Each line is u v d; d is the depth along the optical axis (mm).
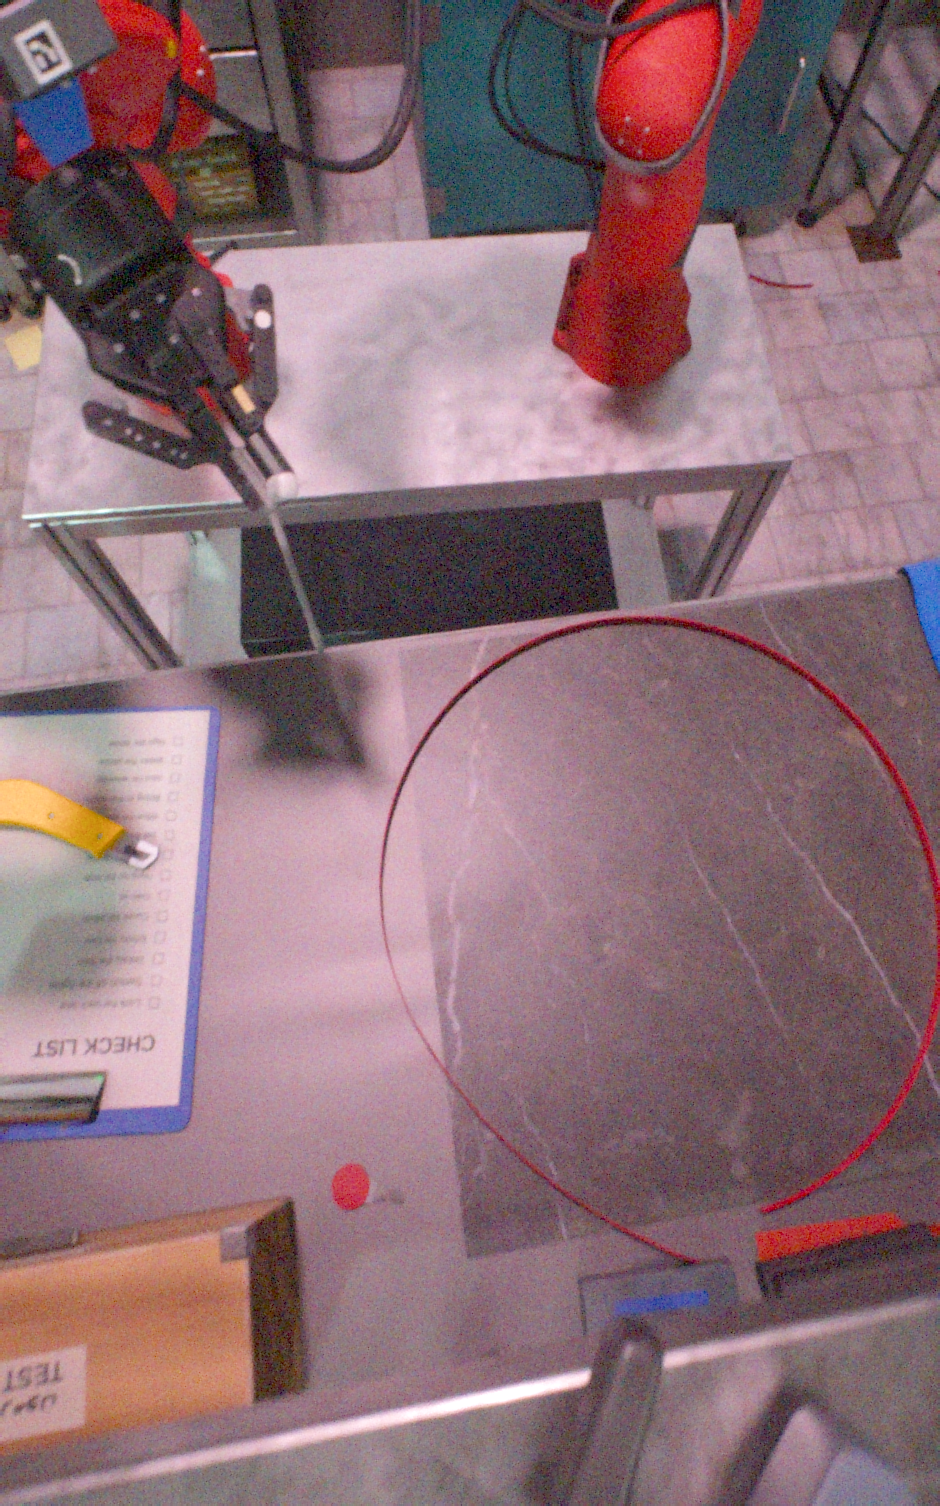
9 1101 585
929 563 779
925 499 1888
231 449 459
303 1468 211
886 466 1915
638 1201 592
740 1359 223
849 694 734
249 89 1593
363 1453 213
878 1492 184
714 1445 216
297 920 652
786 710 726
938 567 776
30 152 380
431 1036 626
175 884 653
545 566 1501
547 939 652
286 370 1047
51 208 390
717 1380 221
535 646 739
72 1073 602
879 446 1934
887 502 1881
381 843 675
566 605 1476
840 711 728
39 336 1946
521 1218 585
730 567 1243
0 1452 427
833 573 1812
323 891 660
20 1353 441
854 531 1852
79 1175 586
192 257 440
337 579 1477
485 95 1702
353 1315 563
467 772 696
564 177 1889
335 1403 227
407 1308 566
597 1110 611
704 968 649
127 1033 615
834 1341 225
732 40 734
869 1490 184
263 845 671
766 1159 604
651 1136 607
